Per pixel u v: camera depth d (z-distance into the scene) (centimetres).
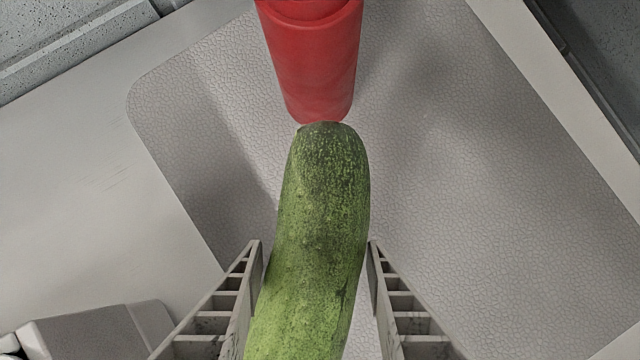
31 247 37.3
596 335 35.1
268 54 38.9
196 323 15.8
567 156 37.2
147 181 37.9
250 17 39.4
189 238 37.2
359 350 35.2
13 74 38.5
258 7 22.3
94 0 36.1
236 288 18.3
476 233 36.4
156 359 13.7
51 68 40.3
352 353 35.2
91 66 39.5
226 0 40.2
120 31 40.9
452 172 37.1
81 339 23.0
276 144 37.7
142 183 37.9
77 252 37.2
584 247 36.1
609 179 37.3
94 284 36.8
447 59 38.6
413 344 14.6
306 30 22.0
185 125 38.1
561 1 79.5
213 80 38.6
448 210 36.7
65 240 37.3
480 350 35.1
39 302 36.6
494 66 38.4
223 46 39.1
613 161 37.5
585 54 81.0
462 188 36.9
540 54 39.0
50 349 20.4
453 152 37.4
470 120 37.7
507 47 39.1
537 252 36.1
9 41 35.2
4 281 36.9
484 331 35.3
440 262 36.1
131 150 38.4
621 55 73.9
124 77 39.3
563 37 84.4
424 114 37.9
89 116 38.9
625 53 73.0
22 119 38.9
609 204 36.5
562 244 36.1
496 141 37.5
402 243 36.4
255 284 19.0
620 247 36.0
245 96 38.4
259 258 20.3
